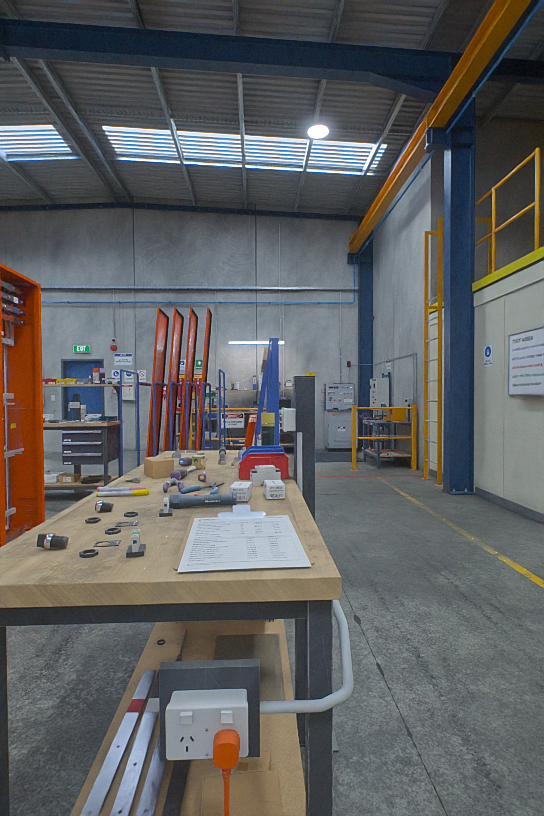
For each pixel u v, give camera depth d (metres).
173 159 7.774
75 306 9.418
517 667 1.848
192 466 1.596
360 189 8.700
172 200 9.454
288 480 1.406
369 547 3.339
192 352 5.386
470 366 5.191
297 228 9.580
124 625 2.209
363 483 5.830
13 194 9.099
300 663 1.426
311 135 6.262
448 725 1.524
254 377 9.291
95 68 5.715
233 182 8.601
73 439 4.838
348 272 9.648
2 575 0.659
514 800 1.239
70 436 4.836
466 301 5.190
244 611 0.665
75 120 6.831
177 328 5.237
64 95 6.196
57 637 2.101
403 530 3.761
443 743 1.445
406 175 6.205
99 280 9.427
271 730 1.248
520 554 3.173
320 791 0.672
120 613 0.657
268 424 2.016
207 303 9.535
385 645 2.018
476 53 4.010
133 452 9.346
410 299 7.223
